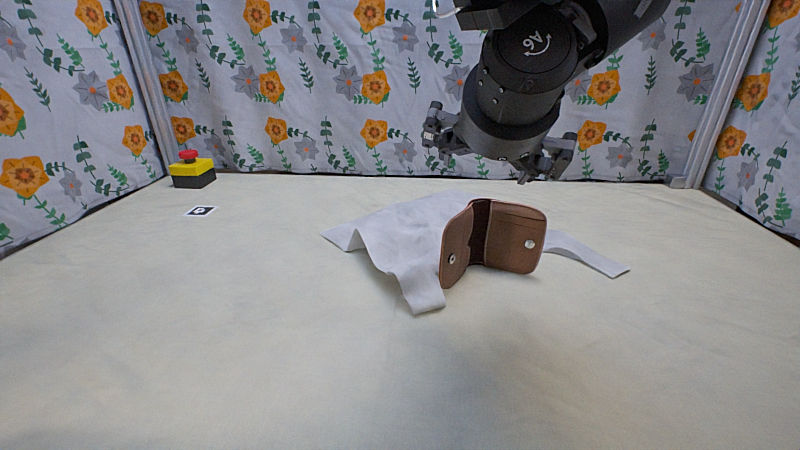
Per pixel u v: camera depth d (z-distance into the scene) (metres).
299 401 0.348
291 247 0.606
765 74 0.689
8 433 0.322
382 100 0.846
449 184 0.860
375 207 0.747
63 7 0.680
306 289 0.504
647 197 0.779
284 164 0.950
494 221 0.507
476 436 0.316
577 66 0.226
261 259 0.574
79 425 0.328
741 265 0.546
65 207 0.682
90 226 0.682
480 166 0.882
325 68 0.825
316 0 0.765
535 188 0.832
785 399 0.345
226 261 0.570
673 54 0.757
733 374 0.371
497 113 0.251
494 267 0.543
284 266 0.555
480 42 0.763
